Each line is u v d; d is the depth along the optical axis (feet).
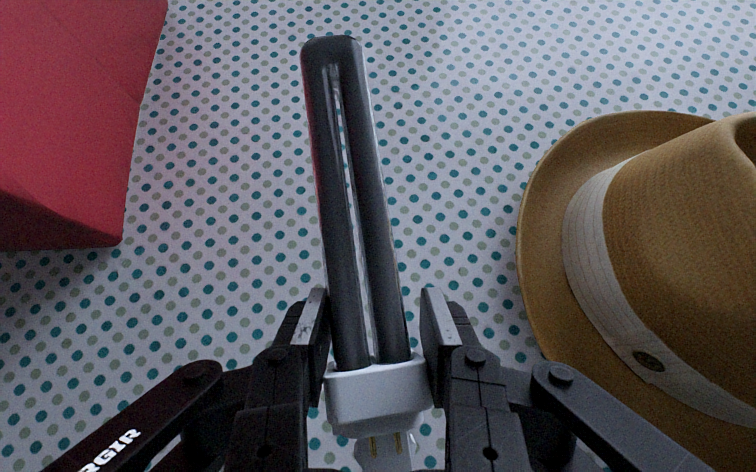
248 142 0.983
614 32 1.093
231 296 0.842
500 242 0.876
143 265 0.871
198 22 1.134
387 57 1.074
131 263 0.873
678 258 0.597
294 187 0.935
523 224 0.841
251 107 1.021
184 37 1.114
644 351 0.695
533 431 0.259
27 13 0.667
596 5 1.131
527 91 1.025
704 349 0.600
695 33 1.086
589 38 1.086
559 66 1.053
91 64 0.826
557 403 0.241
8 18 0.629
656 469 0.191
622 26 1.100
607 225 0.730
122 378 0.786
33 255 0.884
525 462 0.179
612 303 0.721
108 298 0.845
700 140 0.596
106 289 0.852
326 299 0.389
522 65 1.056
